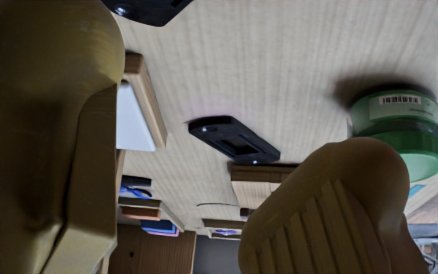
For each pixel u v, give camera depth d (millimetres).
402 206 83
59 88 54
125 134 342
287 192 93
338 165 84
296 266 83
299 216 88
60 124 51
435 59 233
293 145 386
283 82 285
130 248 862
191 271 832
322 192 85
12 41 52
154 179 536
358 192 81
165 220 753
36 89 52
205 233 879
